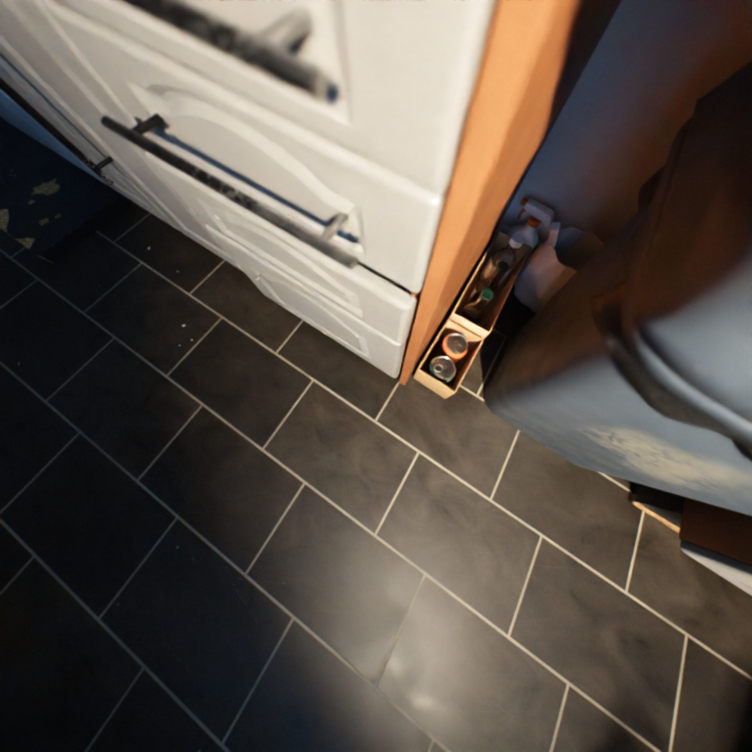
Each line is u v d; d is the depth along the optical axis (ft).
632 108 1.871
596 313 0.957
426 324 1.218
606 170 2.231
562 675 2.038
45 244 2.996
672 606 2.218
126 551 2.183
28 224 3.079
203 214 1.510
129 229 3.287
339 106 0.579
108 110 1.242
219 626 2.049
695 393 0.696
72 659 1.950
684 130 1.089
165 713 1.876
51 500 2.282
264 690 1.938
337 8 0.425
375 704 1.939
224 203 1.196
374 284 1.070
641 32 1.604
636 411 1.126
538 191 2.666
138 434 2.491
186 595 2.104
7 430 2.454
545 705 1.977
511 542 2.324
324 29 0.475
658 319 0.683
